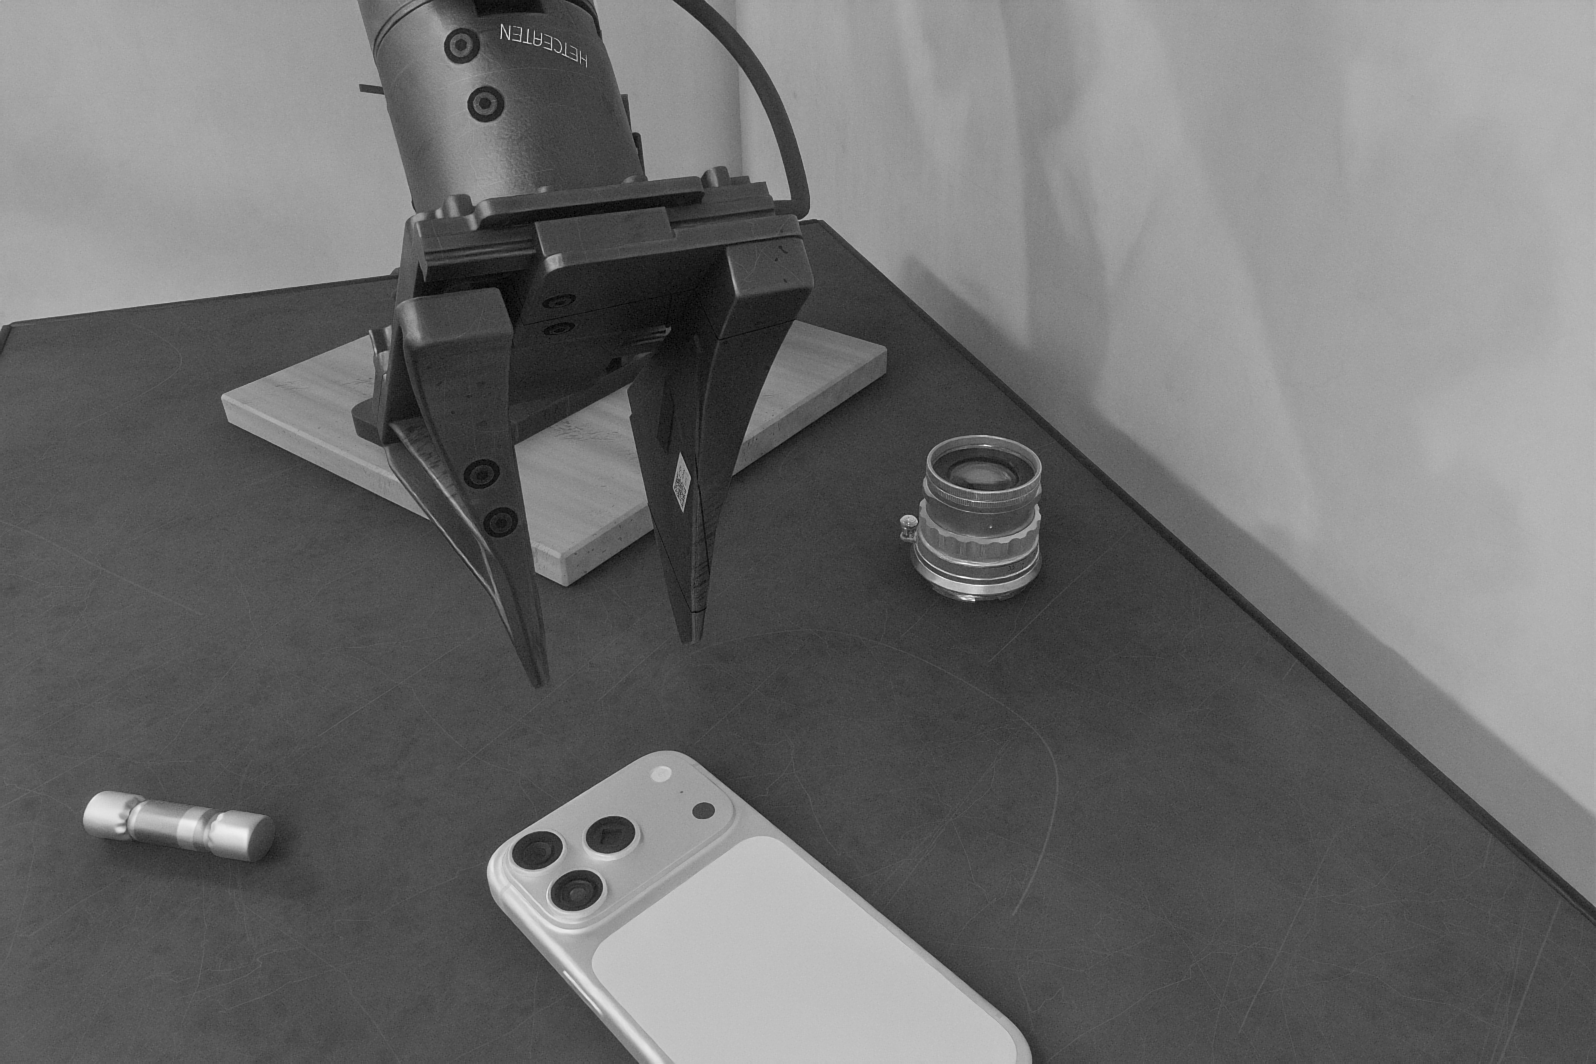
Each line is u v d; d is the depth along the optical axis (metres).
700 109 1.123
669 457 0.325
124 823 0.353
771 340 0.287
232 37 0.966
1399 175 0.425
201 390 0.602
